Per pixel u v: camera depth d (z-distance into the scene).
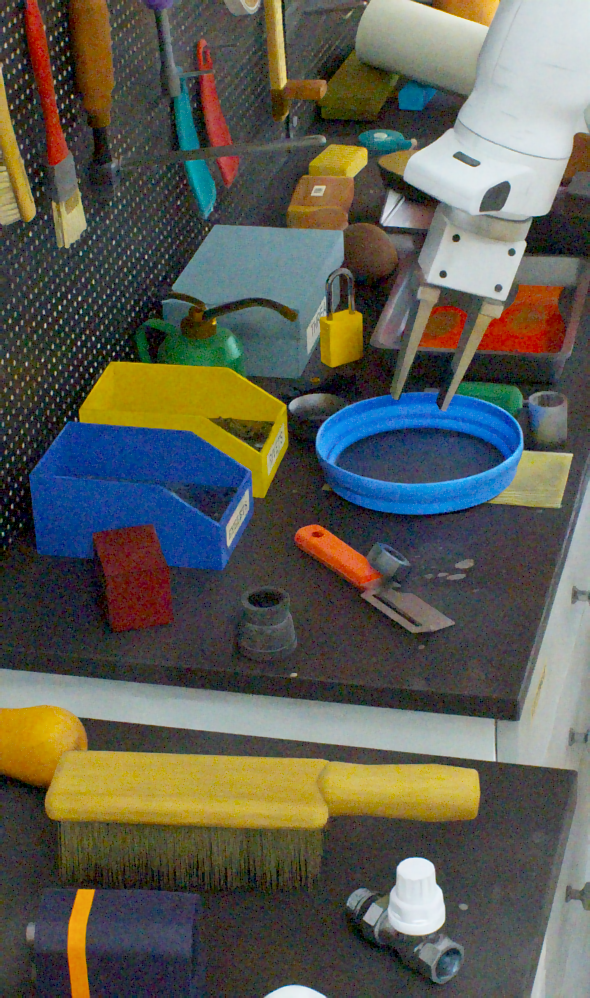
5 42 1.837
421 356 2.186
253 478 1.996
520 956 1.454
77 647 1.799
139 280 2.228
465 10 3.093
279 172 2.713
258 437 2.050
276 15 2.568
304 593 1.858
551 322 2.277
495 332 2.261
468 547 1.914
